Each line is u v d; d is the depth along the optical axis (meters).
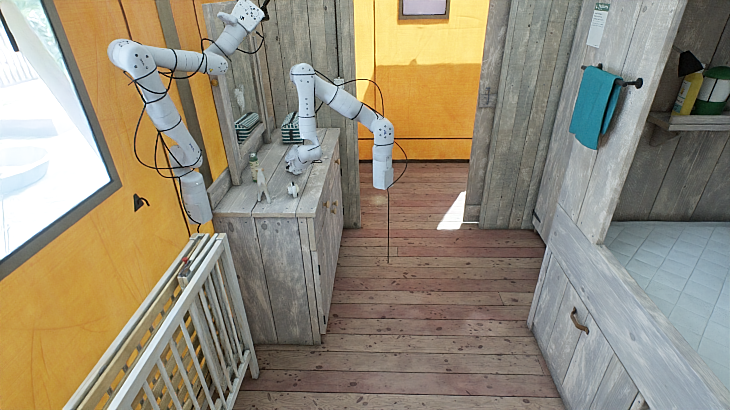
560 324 1.782
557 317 1.813
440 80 3.766
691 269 1.456
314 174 1.996
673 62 1.461
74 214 1.087
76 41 1.096
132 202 1.342
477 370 1.943
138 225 1.373
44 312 0.993
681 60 1.291
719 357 1.117
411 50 3.635
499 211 2.968
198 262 1.378
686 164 1.661
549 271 1.901
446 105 3.883
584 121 1.429
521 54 2.403
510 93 2.523
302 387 1.880
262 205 1.724
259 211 1.679
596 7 2.070
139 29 1.380
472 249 2.825
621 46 1.330
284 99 2.599
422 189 3.663
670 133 1.501
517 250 2.804
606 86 1.296
